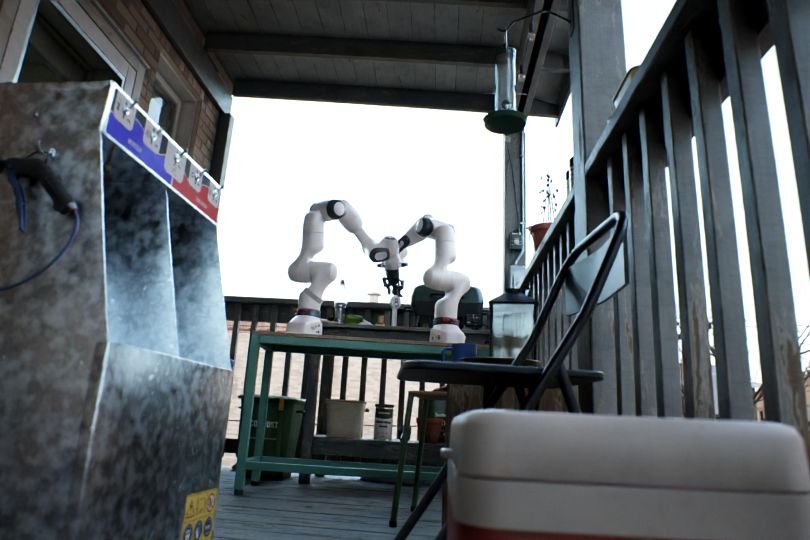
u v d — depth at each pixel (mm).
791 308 730
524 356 1422
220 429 1153
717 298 873
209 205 1263
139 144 983
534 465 436
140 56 3016
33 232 844
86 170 863
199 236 1305
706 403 941
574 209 1883
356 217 3063
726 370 836
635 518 420
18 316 809
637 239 1290
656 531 416
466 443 460
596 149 1513
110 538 788
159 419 917
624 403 1322
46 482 739
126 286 1047
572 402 1041
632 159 1343
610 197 1479
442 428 3278
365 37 3746
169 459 950
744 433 434
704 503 419
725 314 858
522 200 3852
